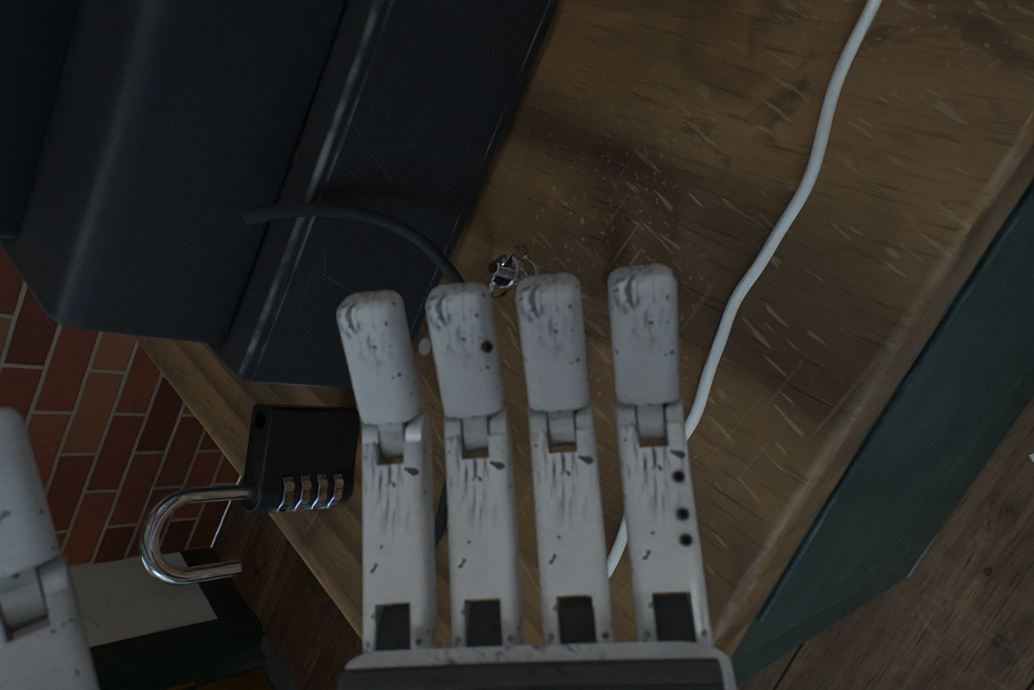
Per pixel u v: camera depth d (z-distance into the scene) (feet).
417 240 1.139
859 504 1.489
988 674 3.202
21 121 1.027
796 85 0.950
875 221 0.869
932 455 1.806
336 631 6.034
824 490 0.934
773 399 0.922
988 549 3.240
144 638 6.046
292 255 1.083
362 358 0.510
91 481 6.226
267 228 1.116
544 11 1.191
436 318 0.494
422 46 1.068
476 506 0.516
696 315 1.002
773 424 0.918
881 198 0.868
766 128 0.969
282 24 0.986
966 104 0.825
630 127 1.109
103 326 1.016
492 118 1.220
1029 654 3.124
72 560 6.473
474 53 1.135
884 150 0.873
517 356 1.205
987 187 0.804
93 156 0.939
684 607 0.493
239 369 1.125
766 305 0.941
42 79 1.024
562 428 0.525
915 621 3.384
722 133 1.009
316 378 1.226
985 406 1.994
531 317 0.488
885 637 3.453
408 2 1.022
